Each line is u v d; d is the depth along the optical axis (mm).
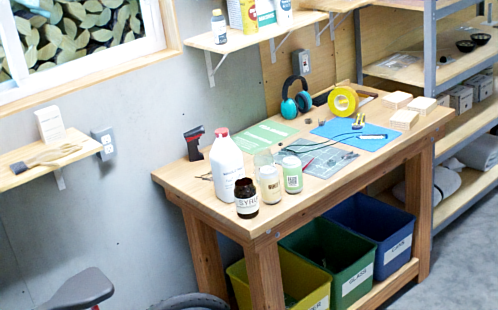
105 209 2200
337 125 2446
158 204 2358
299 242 2726
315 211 2065
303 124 2504
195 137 2268
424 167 2545
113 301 2338
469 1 2648
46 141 1898
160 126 2264
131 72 2117
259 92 2552
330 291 2443
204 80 2342
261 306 2120
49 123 1887
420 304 2688
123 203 2247
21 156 1846
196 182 2155
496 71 3926
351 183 2159
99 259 2241
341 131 2389
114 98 2100
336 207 2846
